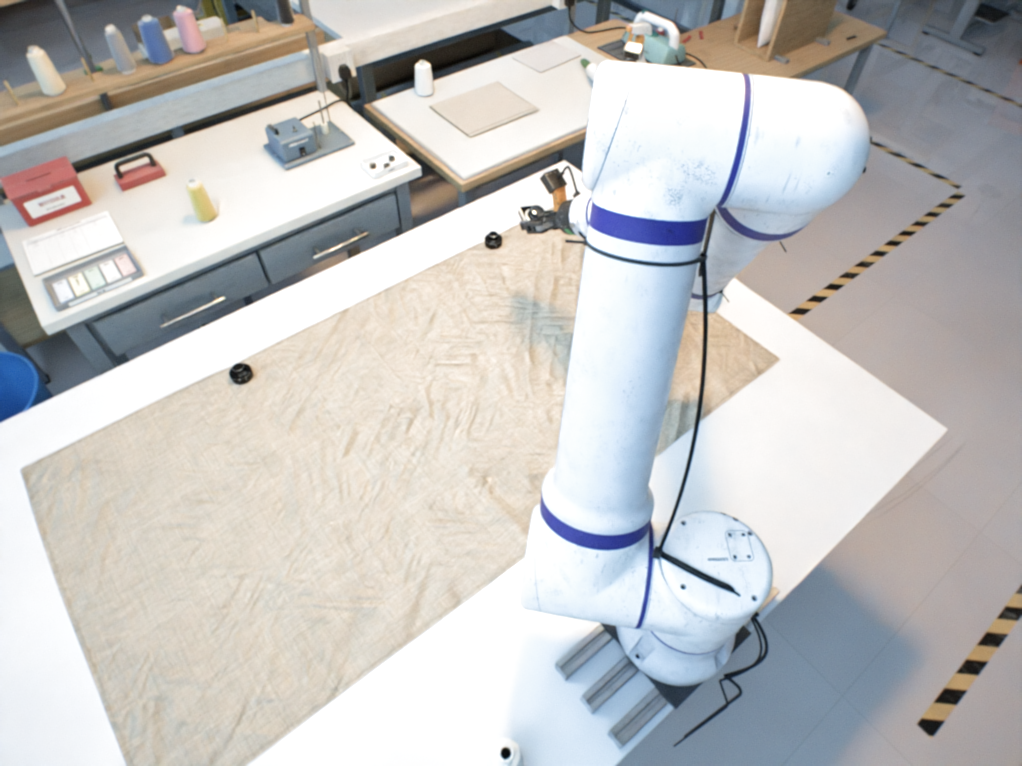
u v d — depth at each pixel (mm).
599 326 730
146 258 1529
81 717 1021
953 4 4855
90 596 1144
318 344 1530
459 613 1140
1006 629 1886
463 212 1856
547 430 1386
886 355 2566
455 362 1502
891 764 1663
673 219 657
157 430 1370
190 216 1631
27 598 1139
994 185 3330
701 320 1599
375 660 1087
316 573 1180
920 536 2075
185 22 1617
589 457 803
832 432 1395
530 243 1773
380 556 1203
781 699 1764
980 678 1799
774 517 1266
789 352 1539
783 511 1274
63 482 1288
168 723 1018
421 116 2113
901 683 1791
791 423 1409
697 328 1581
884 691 1778
